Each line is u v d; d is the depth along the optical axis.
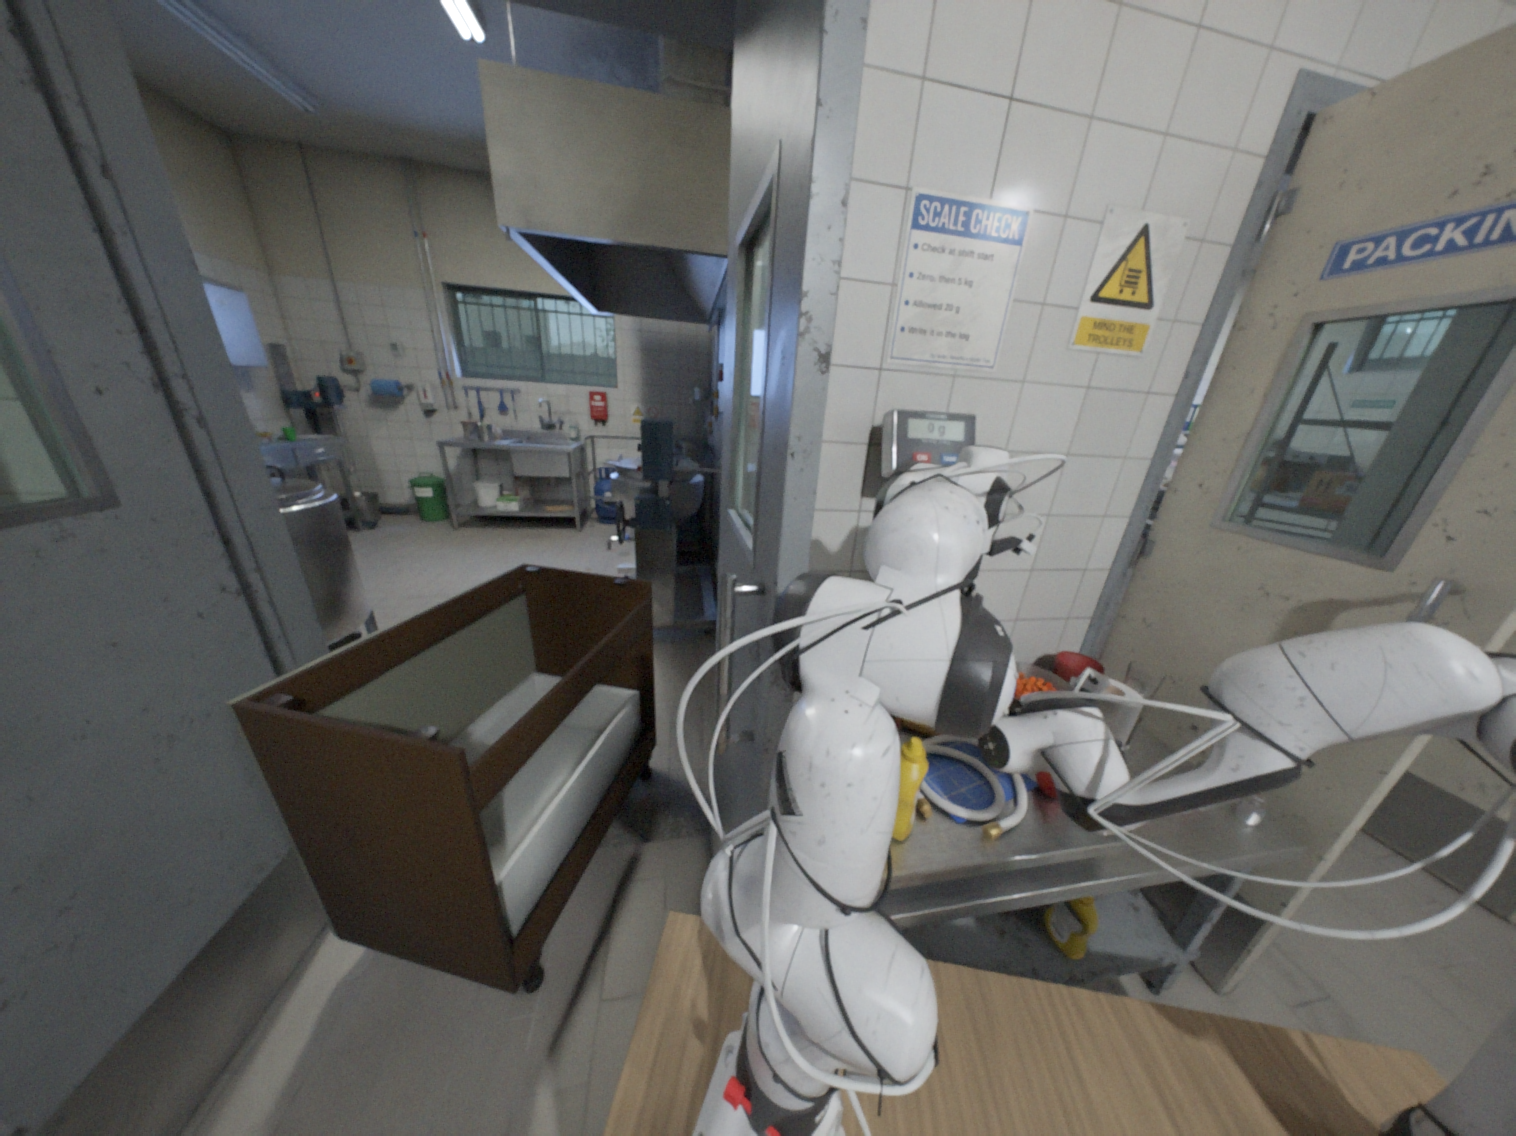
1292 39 0.932
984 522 0.444
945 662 0.330
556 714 1.016
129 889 0.760
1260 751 0.475
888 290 0.970
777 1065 0.443
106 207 0.752
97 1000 0.720
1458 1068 1.054
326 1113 0.879
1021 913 1.135
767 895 0.337
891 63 0.827
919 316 0.998
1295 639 0.482
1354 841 1.635
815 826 0.322
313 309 4.003
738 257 0.753
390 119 3.176
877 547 0.398
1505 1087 0.438
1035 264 1.005
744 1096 0.486
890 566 0.392
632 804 1.583
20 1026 0.638
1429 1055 1.074
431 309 4.157
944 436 0.994
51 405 0.665
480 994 1.065
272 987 1.020
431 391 4.328
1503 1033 0.451
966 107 0.873
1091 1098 0.582
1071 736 0.619
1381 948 1.294
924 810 0.815
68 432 0.680
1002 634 0.341
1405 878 1.509
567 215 1.754
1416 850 1.557
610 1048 0.992
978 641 0.330
